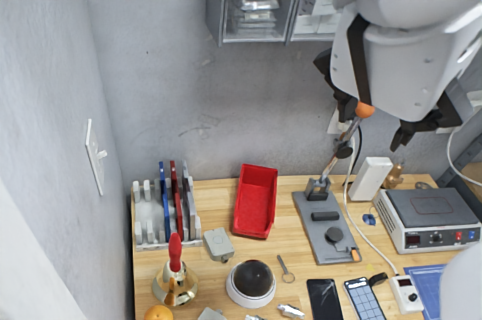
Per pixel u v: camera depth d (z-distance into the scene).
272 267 0.806
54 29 0.313
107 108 0.726
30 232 0.204
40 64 0.270
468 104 0.223
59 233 0.317
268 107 0.745
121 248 0.795
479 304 0.097
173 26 0.567
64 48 0.355
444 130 0.776
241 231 0.832
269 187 0.925
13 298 0.173
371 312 0.713
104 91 0.692
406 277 0.728
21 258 0.188
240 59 0.633
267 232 0.807
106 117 0.700
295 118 0.771
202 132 0.816
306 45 0.597
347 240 0.803
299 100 0.722
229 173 0.950
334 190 0.911
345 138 0.659
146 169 0.926
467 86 0.673
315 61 0.291
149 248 0.849
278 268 0.803
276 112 0.757
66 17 0.366
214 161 0.907
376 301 0.724
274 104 0.736
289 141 0.840
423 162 0.887
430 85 0.206
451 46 0.179
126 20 0.552
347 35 0.201
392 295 0.737
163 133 0.816
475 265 0.101
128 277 0.892
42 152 0.277
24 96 0.234
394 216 0.782
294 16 0.446
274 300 0.764
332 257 0.783
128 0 0.519
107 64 0.636
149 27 0.567
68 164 0.364
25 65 0.234
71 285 0.346
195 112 0.761
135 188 0.892
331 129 0.791
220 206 0.911
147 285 0.813
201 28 0.572
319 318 0.722
